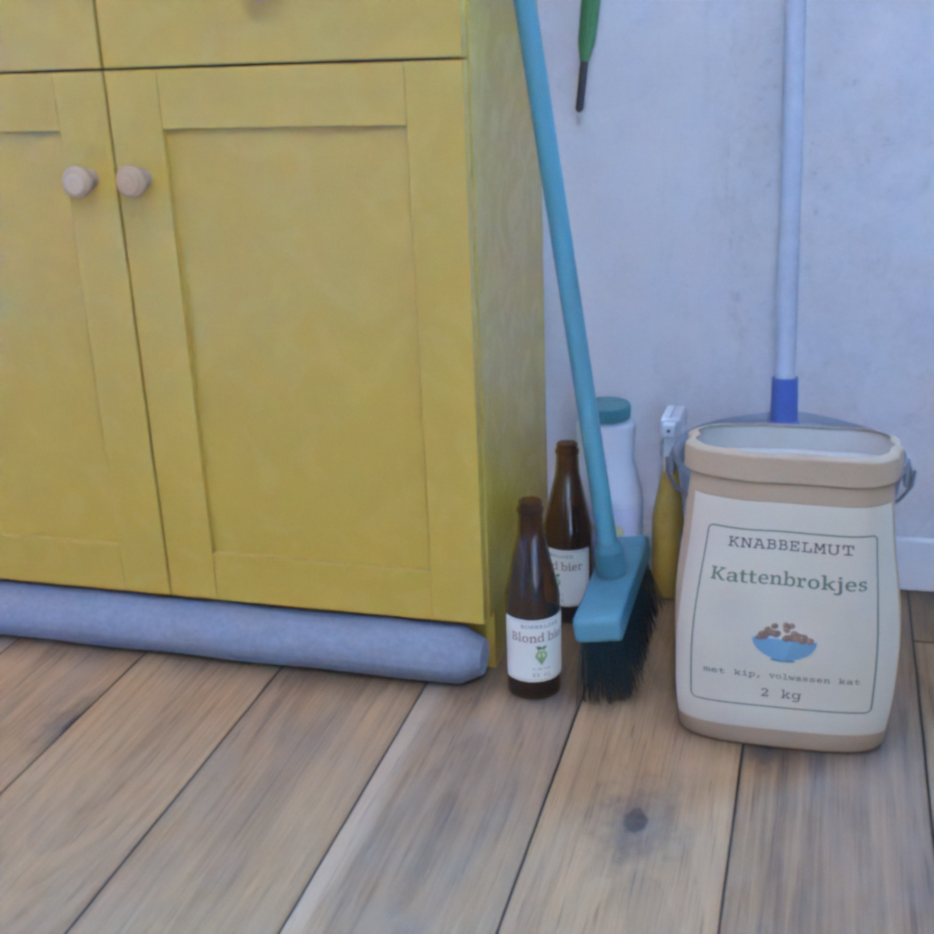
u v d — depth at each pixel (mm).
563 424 1684
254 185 1316
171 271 1367
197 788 1272
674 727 1344
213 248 1353
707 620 1269
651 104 1513
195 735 1365
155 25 1276
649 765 1280
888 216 1485
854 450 1265
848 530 1198
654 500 1687
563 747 1319
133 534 1501
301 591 1466
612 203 1566
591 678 1396
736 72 1474
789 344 1439
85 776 1299
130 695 1450
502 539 1470
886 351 1539
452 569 1402
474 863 1145
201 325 1389
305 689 1449
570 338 1358
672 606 1607
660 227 1560
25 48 1323
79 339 1437
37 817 1235
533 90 1277
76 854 1178
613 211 1569
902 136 1450
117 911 1101
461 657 1412
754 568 1236
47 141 1362
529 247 1519
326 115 1261
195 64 1279
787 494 1205
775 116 1480
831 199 1495
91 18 1292
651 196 1550
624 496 1596
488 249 1334
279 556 1465
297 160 1294
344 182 1289
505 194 1391
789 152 1390
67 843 1194
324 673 1481
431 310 1303
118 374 1430
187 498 1463
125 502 1489
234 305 1370
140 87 1303
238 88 1276
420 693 1434
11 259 1425
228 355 1393
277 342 1372
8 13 1314
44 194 1385
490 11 1288
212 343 1393
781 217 1412
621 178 1552
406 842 1178
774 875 1113
